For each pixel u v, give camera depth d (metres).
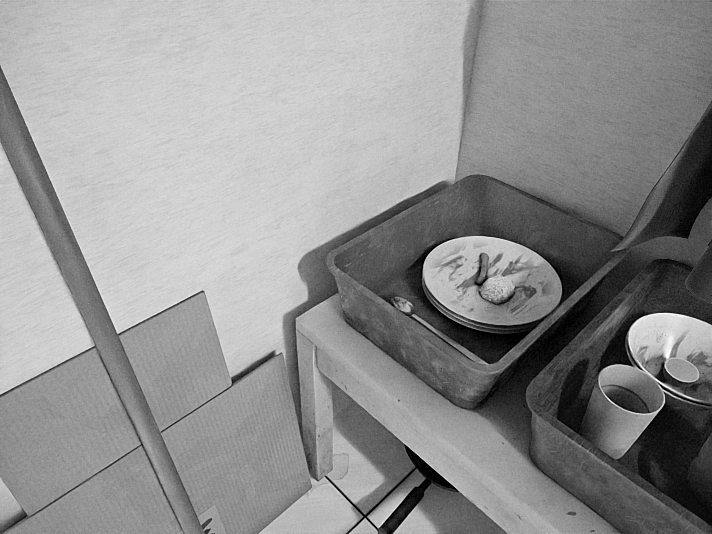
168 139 0.573
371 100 0.767
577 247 0.837
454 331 0.782
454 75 0.878
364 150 0.809
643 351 0.720
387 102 0.793
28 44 0.443
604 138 0.794
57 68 0.466
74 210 0.538
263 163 0.681
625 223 0.828
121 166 0.550
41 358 0.592
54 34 0.452
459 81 0.895
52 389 0.609
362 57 0.714
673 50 0.682
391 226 0.805
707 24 0.645
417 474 1.067
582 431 0.636
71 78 0.478
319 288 0.898
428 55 0.807
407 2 0.724
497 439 0.650
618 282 0.881
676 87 0.697
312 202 0.782
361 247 0.774
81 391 0.635
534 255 0.871
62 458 0.648
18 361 0.574
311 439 0.973
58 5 0.444
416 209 0.834
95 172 0.534
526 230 0.891
